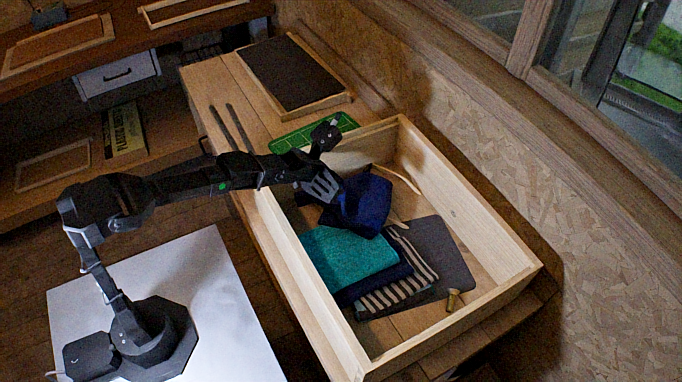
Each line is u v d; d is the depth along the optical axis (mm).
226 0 1707
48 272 1830
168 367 787
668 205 569
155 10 1677
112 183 582
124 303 674
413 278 857
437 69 891
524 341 958
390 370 700
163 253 977
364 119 1219
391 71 1094
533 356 940
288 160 762
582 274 715
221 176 649
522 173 786
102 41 1493
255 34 1761
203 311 881
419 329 804
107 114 2130
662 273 527
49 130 2200
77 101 2176
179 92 2353
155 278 932
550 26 689
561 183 698
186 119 2187
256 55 1399
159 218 2052
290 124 1205
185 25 1560
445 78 900
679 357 541
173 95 2335
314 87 1261
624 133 628
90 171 1944
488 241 844
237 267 1873
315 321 818
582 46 2364
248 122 1213
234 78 1366
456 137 947
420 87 1002
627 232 573
